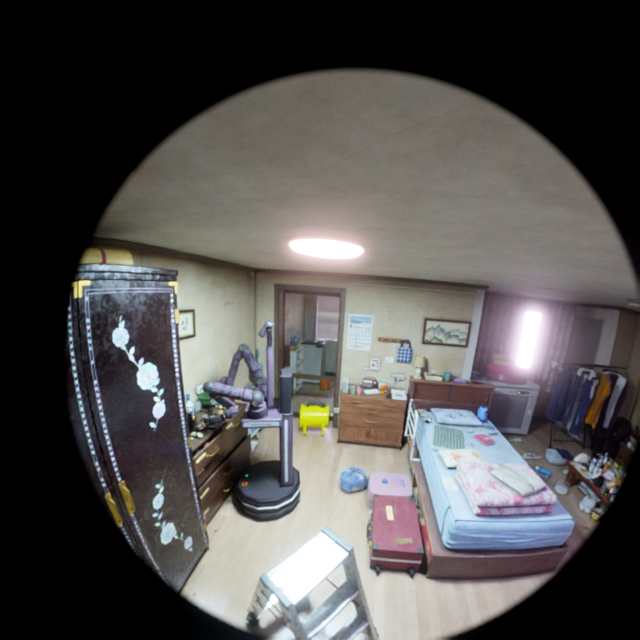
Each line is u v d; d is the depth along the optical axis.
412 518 2.054
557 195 0.555
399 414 3.324
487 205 0.715
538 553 1.629
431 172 0.565
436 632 1.311
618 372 3.112
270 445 3.340
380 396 3.368
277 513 2.156
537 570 1.670
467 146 0.437
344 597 1.150
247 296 3.366
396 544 1.797
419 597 1.587
